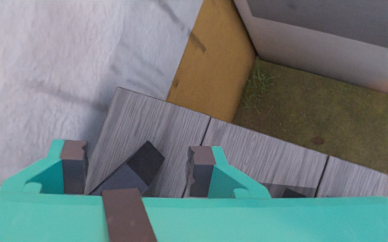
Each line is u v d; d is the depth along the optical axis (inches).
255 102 51.08
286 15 34.68
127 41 22.96
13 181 4.46
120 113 20.93
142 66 25.60
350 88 48.43
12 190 4.31
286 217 4.14
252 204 4.31
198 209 4.08
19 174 4.63
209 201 4.28
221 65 40.78
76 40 18.66
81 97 20.54
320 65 45.66
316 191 17.02
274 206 4.31
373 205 4.55
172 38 28.33
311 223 4.10
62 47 17.89
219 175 5.55
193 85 35.17
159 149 19.67
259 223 4.00
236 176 5.35
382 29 29.58
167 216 3.91
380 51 34.14
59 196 3.97
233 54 43.52
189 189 5.89
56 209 3.73
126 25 22.30
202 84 37.25
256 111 52.49
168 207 4.04
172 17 27.26
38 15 15.79
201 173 5.68
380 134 46.00
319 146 48.55
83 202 3.92
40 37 16.34
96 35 20.01
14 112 16.29
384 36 30.69
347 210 4.39
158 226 3.75
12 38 14.89
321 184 16.50
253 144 17.96
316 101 49.77
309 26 35.16
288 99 51.19
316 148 48.64
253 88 53.26
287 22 36.27
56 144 5.50
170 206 4.07
